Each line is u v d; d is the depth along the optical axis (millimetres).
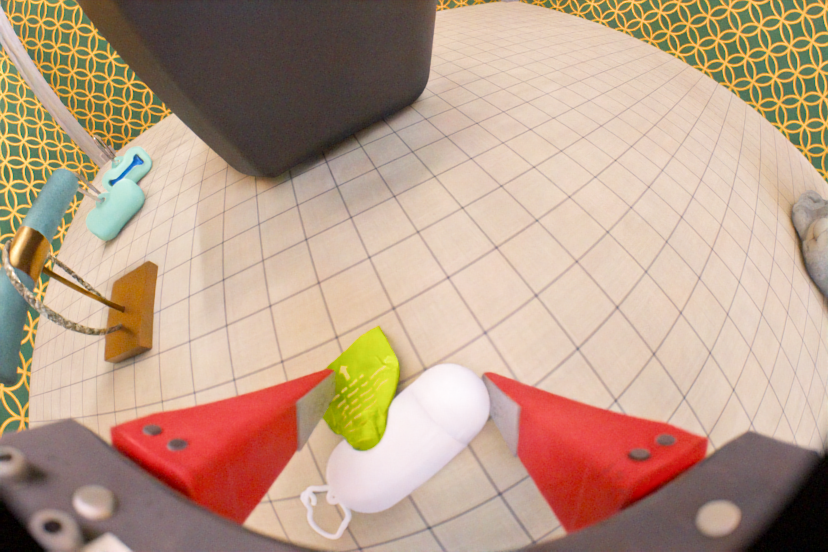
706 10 203
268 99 144
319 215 185
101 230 186
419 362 112
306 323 132
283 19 113
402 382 107
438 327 122
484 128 223
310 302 141
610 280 118
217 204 213
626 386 79
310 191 203
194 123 133
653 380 75
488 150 203
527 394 65
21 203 152
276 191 210
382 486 55
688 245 114
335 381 99
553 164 182
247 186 222
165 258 178
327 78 160
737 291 79
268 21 109
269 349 124
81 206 293
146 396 98
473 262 143
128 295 141
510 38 386
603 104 227
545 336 108
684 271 105
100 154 375
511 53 337
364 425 75
